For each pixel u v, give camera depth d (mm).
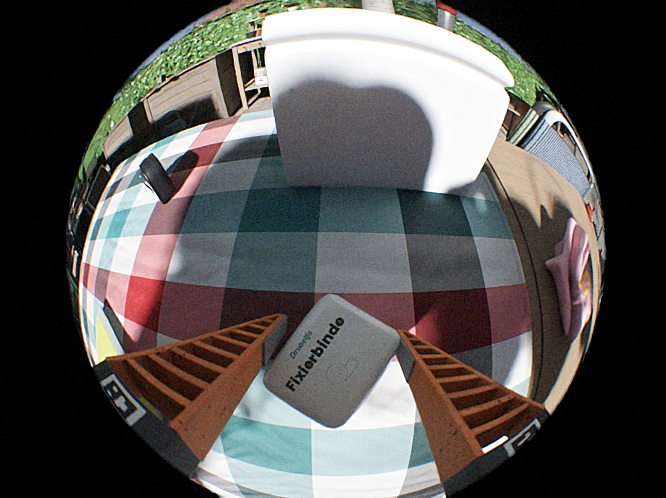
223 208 174
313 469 83
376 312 135
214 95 1376
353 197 177
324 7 882
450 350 121
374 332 100
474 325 128
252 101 1842
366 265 150
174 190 179
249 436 93
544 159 258
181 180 196
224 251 155
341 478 78
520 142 278
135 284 139
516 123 1540
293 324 132
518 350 114
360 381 89
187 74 1031
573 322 92
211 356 64
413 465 80
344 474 80
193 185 190
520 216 176
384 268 149
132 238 162
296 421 102
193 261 151
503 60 943
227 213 171
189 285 141
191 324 128
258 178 189
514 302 133
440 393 54
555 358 97
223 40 1199
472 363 115
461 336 125
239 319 132
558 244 148
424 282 144
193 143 232
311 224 165
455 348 122
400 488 65
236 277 145
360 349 97
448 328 128
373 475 78
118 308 125
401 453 88
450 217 169
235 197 179
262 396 109
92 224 183
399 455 87
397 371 117
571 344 93
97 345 80
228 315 133
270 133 225
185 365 54
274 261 151
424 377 68
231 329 87
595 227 842
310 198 177
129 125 1174
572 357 79
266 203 175
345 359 95
